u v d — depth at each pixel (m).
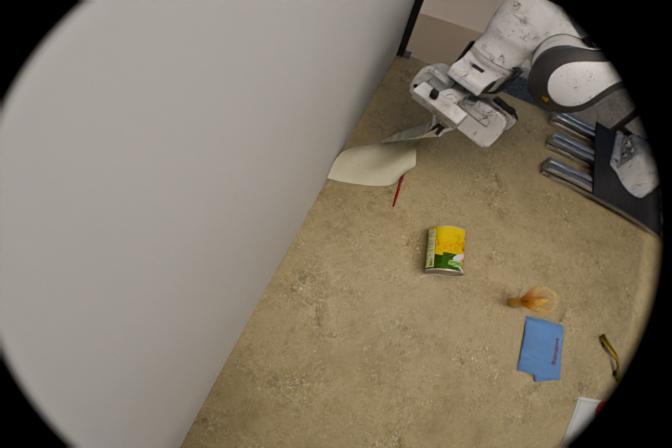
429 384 0.579
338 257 0.655
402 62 0.847
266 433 0.540
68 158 0.094
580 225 0.703
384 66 0.731
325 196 0.700
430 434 0.547
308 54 0.249
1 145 0.068
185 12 0.108
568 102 0.341
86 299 0.133
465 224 0.691
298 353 0.591
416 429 0.550
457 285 0.645
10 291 0.090
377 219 0.687
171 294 0.221
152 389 0.265
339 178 0.713
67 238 0.108
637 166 0.641
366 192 0.707
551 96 0.348
